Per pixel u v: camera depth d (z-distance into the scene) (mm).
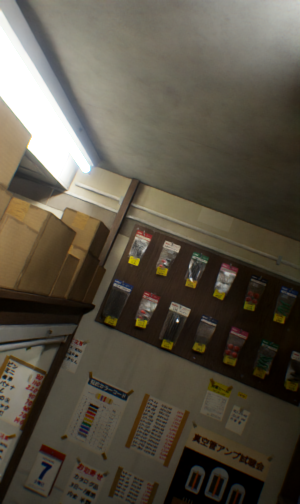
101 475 1810
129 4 827
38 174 1915
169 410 1841
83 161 1787
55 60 1173
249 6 713
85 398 1873
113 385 1875
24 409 1882
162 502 1777
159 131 1361
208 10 759
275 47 783
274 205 1604
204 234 1974
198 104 1096
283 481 1761
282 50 783
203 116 1148
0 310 1083
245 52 829
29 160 1708
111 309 1887
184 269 1940
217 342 1871
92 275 1716
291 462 1752
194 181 1702
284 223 1767
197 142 1327
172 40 883
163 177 1813
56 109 1407
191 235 1977
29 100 1429
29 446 1852
